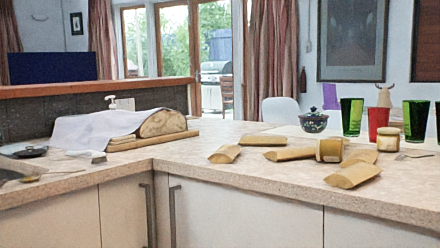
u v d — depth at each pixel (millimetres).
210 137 1829
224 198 1331
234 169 1297
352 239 1082
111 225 1410
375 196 1025
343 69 5120
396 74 4772
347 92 5142
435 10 4540
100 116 1751
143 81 2257
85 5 8135
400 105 4788
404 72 4719
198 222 1417
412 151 1481
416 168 1265
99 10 7715
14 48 7866
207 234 1398
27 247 1209
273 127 2045
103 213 1383
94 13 7818
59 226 1274
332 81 5208
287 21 5421
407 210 969
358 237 1071
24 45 8123
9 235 1170
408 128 1592
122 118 1799
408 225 992
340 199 1065
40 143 1784
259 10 5602
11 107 1801
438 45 4559
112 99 2085
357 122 1721
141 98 2295
